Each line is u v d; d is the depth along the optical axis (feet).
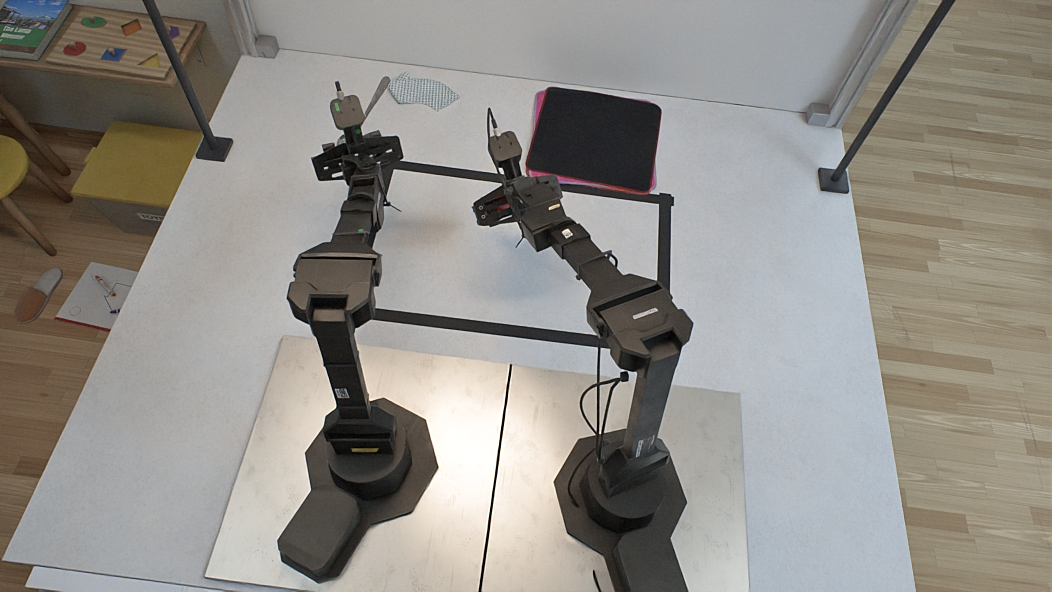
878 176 8.482
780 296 4.650
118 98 7.210
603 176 5.065
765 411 4.222
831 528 3.886
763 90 5.410
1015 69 9.627
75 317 6.922
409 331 4.367
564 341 4.390
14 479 6.118
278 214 4.768
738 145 5.327
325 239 4.685
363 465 3.618
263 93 5.335
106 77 5.864
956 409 6.954
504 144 3.782
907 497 6.470
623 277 3.003
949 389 7.063
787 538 3.845
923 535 6.299
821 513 3.925
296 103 5.300
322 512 3.577
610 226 4.869
